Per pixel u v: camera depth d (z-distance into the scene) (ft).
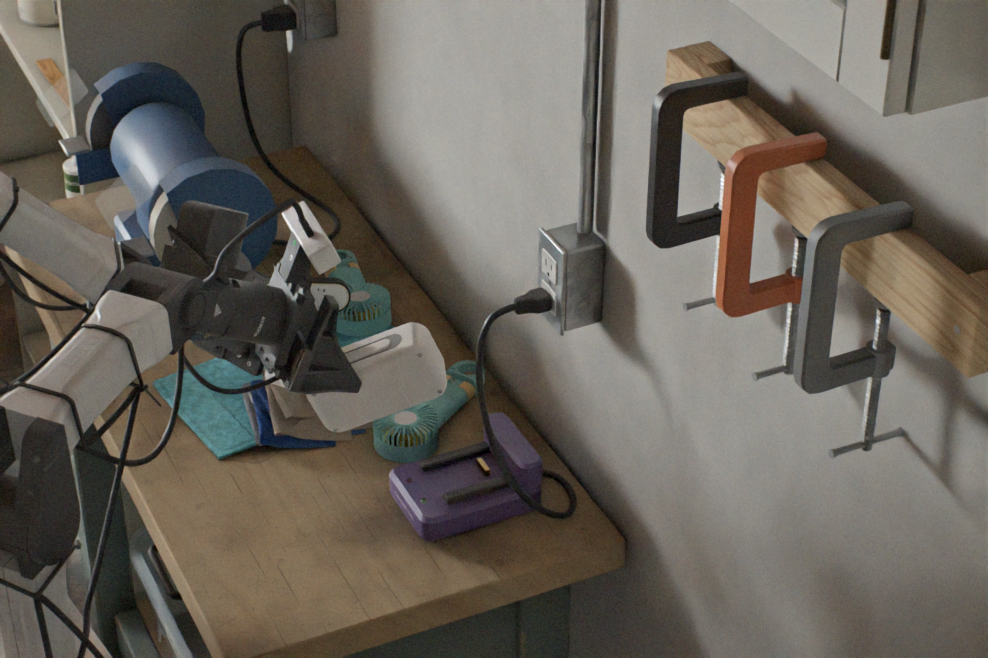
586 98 6.582
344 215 9.114
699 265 6.258
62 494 5.395
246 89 9.597
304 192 9.185
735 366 6.196
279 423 7.667
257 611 6.886
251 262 8.272
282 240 8.786
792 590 6.199
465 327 8.330
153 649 9.940
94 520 9.800
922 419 5.288
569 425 7.544
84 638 5.529
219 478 7.501
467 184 7.922
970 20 4.418
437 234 8.374
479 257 7.990
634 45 6.308
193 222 6.026
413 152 8.406
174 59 9.343
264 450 7.647
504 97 7.370
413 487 7.284
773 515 6.198
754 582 6.427
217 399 7.898
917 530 5.442
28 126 11.885
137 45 9.221
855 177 5.310
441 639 7.352
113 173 8.847
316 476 7.514
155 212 8.010
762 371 5.618
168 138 8.348
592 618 7.795
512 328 7.844
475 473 7.354
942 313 4.825
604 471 7.340
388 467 7.562
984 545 5.157
